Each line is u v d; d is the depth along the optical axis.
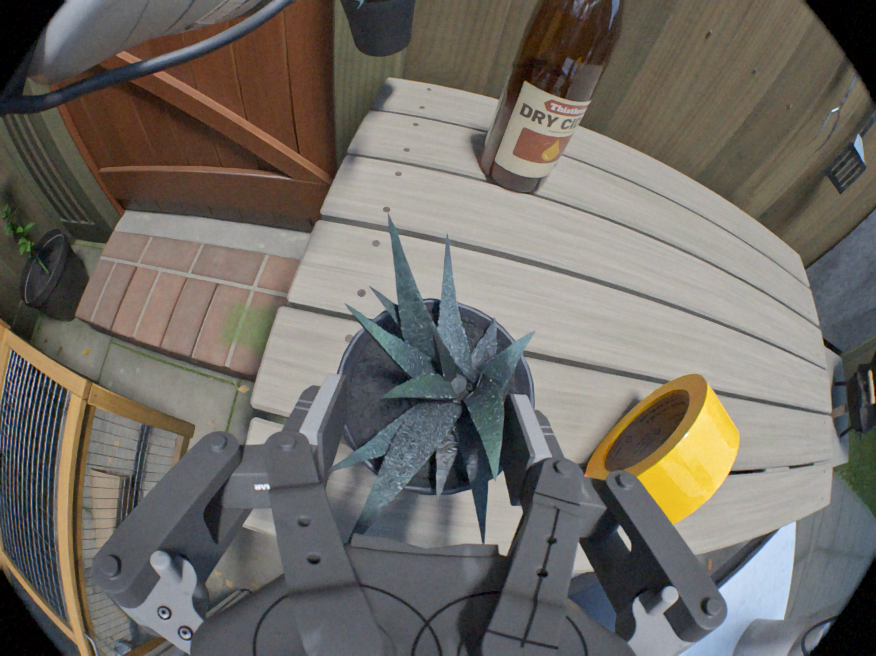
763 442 0.305
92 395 0.432
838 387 0.711
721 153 0.423
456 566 0.063
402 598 0.054
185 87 0.487
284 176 0.734
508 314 0.310
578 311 0.323
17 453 0.579
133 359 0.894
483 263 0.325
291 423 0.103
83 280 0.875
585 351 0.309
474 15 0.340
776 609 0.269
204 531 0.065
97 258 0.984
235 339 0.825
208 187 0.768
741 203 0.493
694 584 0.052
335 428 0.115
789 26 0.134
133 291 0.816
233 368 0.800
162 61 0.067
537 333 0.307
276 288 0.891
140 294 0.818
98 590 0.547
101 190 0.749
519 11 0.327
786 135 0.309
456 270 0.318
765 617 0.265
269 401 0.253
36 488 0.597
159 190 0.777
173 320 0.812
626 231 0.375
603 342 0.315
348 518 0.232
